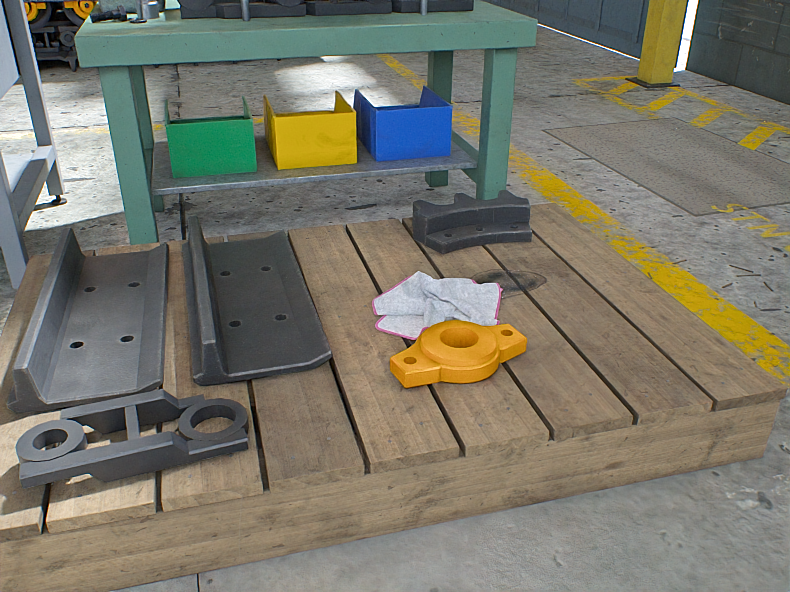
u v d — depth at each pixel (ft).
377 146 6.066
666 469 3.740
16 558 2.921
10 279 5.286
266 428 3.371
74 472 2.952
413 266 4.855
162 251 4.825
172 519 3.039
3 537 2.850
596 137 9.081
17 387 3.380
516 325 4.193
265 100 6.209
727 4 11.524
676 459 3.724
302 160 5.951
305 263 4.887
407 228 5.462
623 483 3.701
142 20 5.137
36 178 5.965
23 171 6.112
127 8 5.532
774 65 10.749
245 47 4.944
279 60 13.064
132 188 5.279
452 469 3.335
